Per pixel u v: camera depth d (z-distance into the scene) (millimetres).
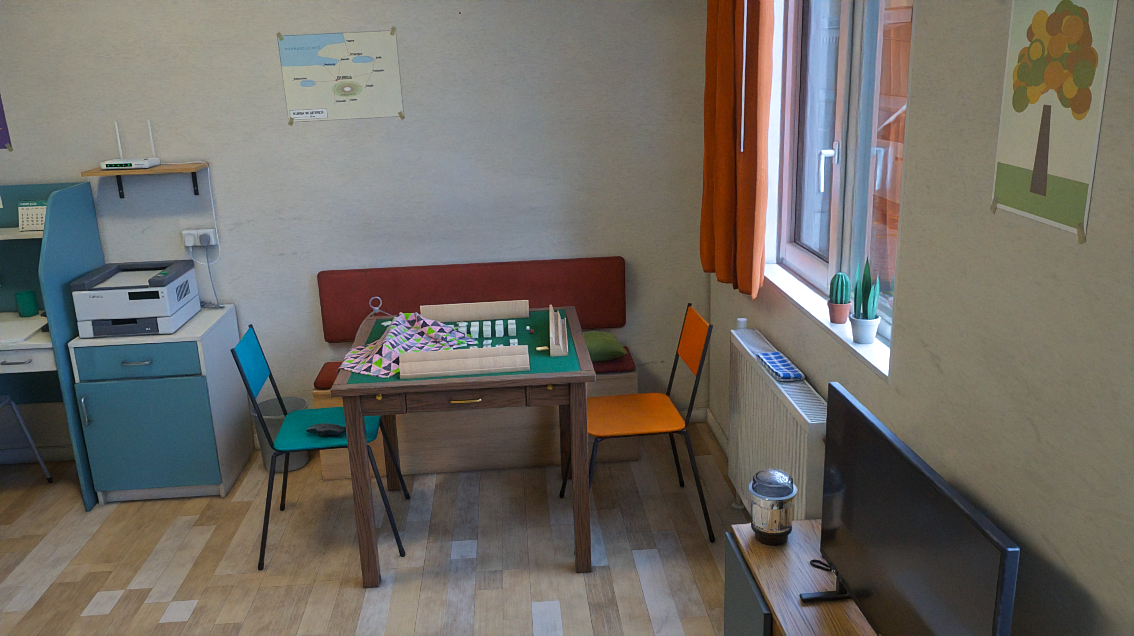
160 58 3875
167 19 3835
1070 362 1562
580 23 3964
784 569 2198
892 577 1763
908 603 1699
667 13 3980
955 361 1968
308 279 4184
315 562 3368
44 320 3885
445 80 3987
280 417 4021
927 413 2116
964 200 1893
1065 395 1581
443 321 3659
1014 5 1671
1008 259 1739
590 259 4201
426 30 3924
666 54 4027
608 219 4212
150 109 3929
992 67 1759
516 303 3667
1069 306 1557
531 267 4183
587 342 4008
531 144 4091
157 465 3815
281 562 3376
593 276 4215
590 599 3082
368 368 3103
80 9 3799
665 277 4310
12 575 3352
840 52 2801
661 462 4088
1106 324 1462
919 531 1636
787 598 2082
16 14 3786
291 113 3976
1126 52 1382
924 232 2082
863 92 2723
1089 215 1490
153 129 3952
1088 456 1526
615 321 4288
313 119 3990
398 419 3977
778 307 3249
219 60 3895
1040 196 1622
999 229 1765
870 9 2658
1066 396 1578
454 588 3173
